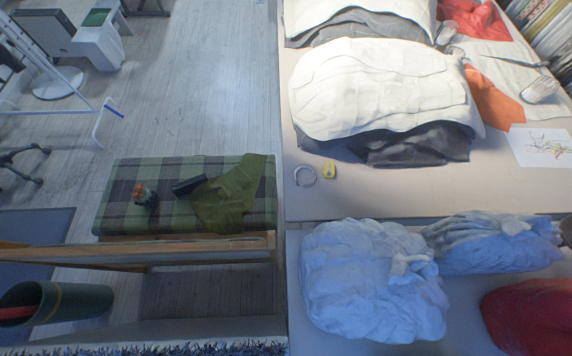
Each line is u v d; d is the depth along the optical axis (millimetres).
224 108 1991
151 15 2541
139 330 862
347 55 785
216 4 2683
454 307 635
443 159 790
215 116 1952
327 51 804
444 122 763
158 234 1067
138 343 599
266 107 1999
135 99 2032
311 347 593
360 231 472
